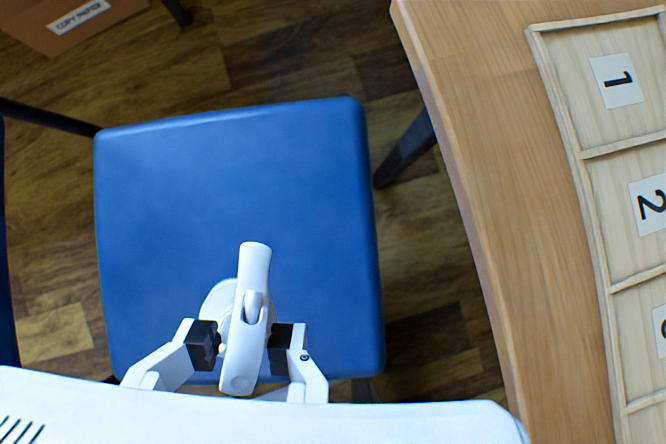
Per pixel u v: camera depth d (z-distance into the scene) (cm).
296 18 98.3
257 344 12.9
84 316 99.1
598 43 21.5
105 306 52.5
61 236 99.5
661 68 21.3
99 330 98.9
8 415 9.3
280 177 51.7
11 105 39.2
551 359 21.9
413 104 97.2
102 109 99.6
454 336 96.2
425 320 96.5
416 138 45.4
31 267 99.8
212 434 9.4
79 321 99.1
